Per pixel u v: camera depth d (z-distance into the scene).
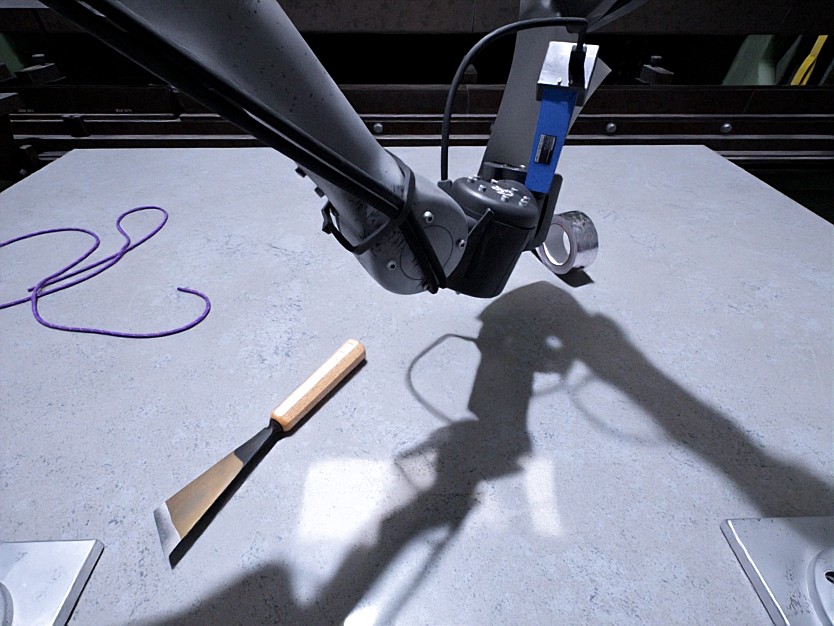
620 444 0.426
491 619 0.313
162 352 0.522
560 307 0.593
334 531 0.360
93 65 2.066
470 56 0.279
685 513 0.373
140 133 1.233
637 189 0.897
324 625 0.309
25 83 1.244
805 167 1.268
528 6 0.362
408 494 0.385
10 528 0.361
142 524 0.364
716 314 0.583
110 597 0.322
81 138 1.213
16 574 0.322
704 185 0.915
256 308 0.588
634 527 0.364
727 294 0.617
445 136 0.290
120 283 0.631
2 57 1.602
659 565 0.341
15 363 0.506
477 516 0.370
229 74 0.164
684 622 0.312
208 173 0.952
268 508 0.375
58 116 1.209
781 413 0.456
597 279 0.645
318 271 0.658
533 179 0.381
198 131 1.232
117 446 0.421
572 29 0.369
